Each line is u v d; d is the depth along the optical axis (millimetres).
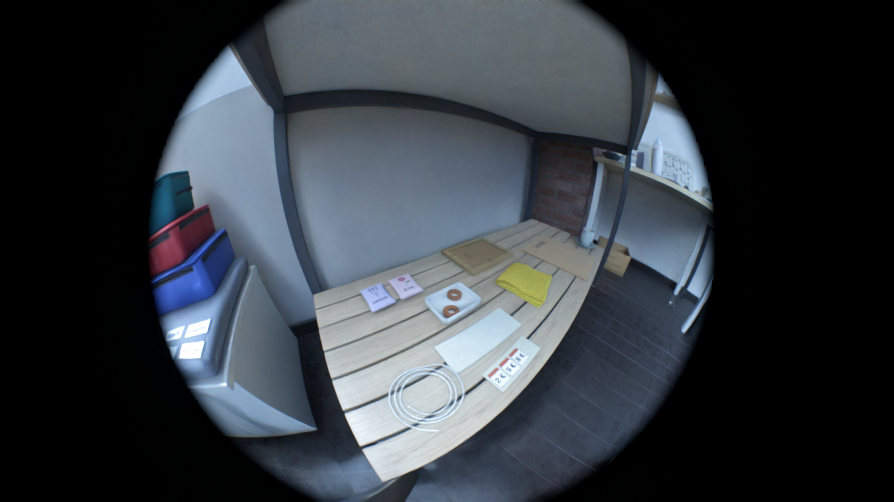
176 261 99
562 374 444
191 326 94
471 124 722
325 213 538
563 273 603
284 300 532
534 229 1004
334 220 565
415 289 538
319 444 237
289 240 491
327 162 481
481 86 387
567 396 360
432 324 439
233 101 202
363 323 432
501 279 566
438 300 514
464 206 883
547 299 491
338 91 351
